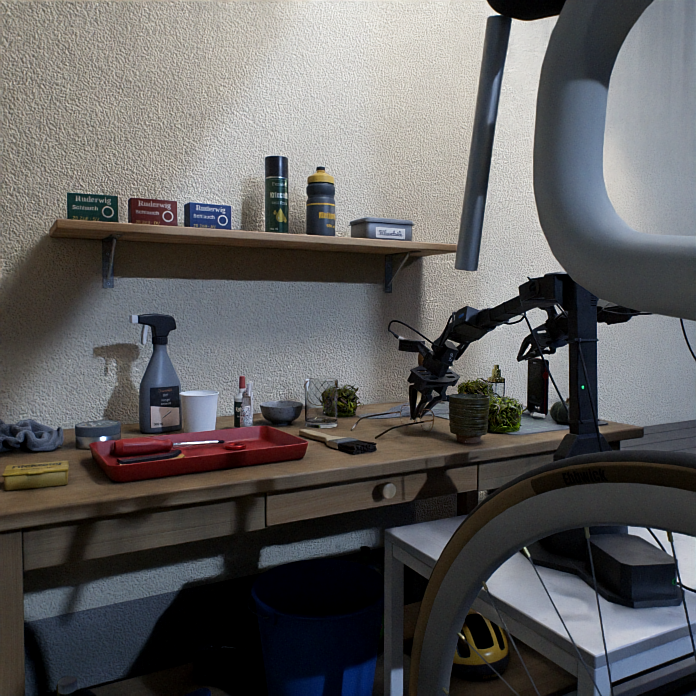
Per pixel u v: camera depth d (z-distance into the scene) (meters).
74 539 0.912
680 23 2.390
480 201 0.295
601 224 0.228
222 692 1.406
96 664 1.492
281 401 1.519
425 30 1.842
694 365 2.543
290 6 1.639
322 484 1.101
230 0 1.563
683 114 2.427
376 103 1.776
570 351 1.014
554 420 1.462
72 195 1.321
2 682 0.867
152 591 1.547
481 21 1.938
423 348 1.391
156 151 1.497
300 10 1.653
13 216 1.361
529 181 2.067
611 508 0.464
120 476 0.959
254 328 1.638
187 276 1.547
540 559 0.969
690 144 2.457
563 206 0.238
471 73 1.931
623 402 2.347
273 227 1.529
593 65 0.233
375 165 1.785
